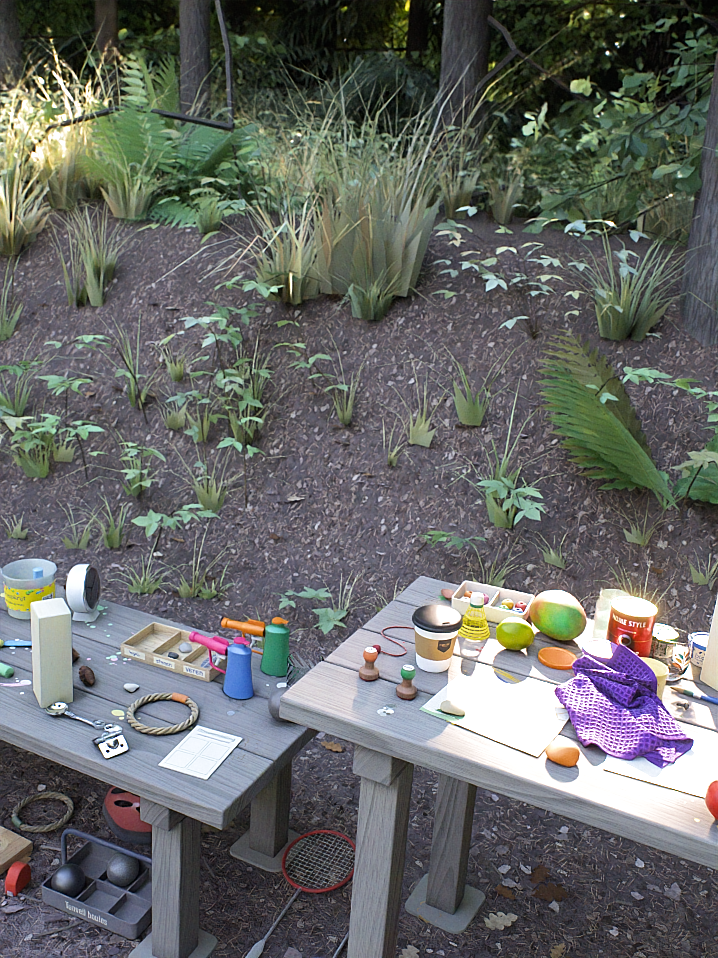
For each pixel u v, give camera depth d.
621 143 4.033
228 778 1.787
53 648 1.935
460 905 2.153
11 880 2.093
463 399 3.468
